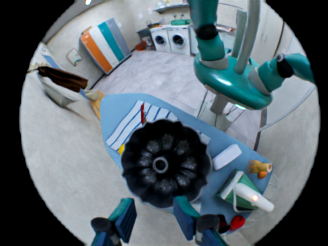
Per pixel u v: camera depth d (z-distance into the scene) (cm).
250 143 93.9
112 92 197.2
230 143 27.7
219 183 22.7
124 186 40.6
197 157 26.2
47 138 13.6
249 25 10.2
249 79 28.4
